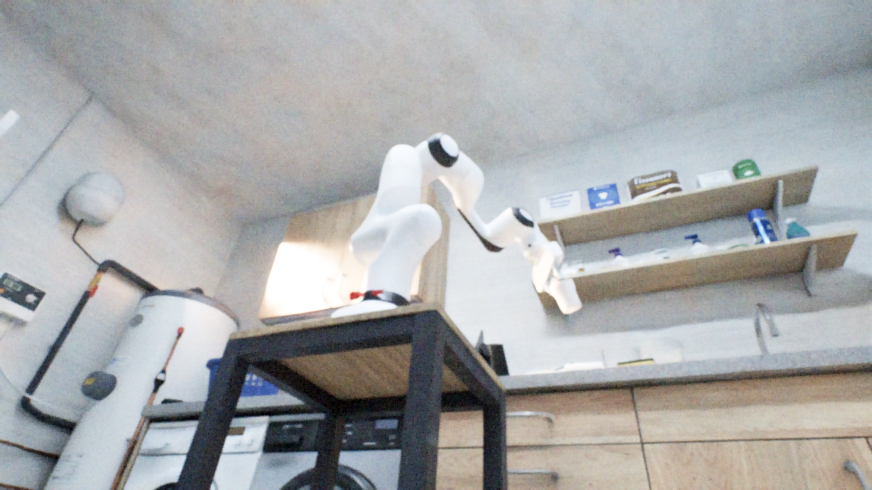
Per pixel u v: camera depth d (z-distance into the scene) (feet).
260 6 7.150
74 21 7.580
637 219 6.793
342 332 2.608
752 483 3.328
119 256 8.614
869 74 7.075
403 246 3.503
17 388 6.629
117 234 8.656
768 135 7.160
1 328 6.781
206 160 9.919
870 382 3.394
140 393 6.781
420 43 7.440
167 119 9.091
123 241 8.738
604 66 7.524
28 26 7.714
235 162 9.901
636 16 6.856
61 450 7.193
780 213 6.214
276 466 4.979
